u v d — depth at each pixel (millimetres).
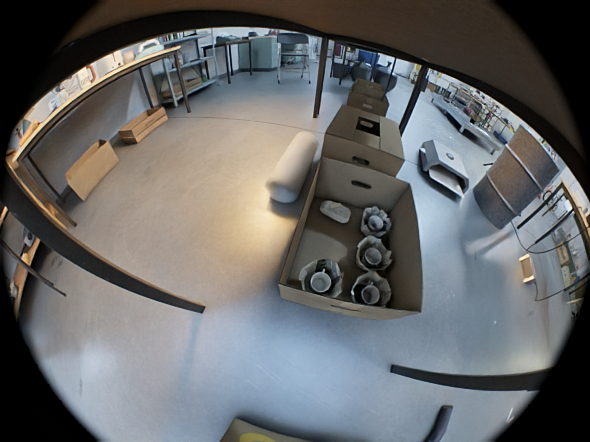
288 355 459
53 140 429
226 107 1460
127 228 663
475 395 243
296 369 433
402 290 466
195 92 1935
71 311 334
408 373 331
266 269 623
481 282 584
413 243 487
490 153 1787
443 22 72
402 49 557
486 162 1467
